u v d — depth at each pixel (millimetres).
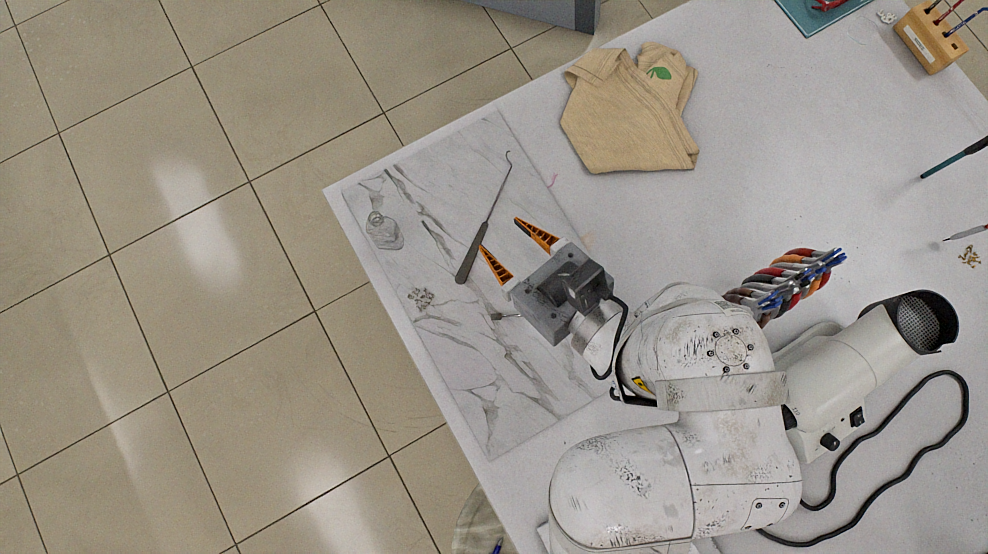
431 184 855
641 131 846
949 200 854
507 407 781
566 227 840
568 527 374
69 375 1545
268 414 1523
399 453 1501
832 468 766
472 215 844
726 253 834
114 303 1591
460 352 798
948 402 786
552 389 787
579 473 374
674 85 855
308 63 1762
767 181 860
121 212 1651
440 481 1485
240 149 1697
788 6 927
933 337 694
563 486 379
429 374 794
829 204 852
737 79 899
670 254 834
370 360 1556
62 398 1531
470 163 862
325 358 1557
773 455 365
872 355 662
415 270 825
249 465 1493
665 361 406
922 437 775
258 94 1738
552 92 893
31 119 1720
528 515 753
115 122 1717
